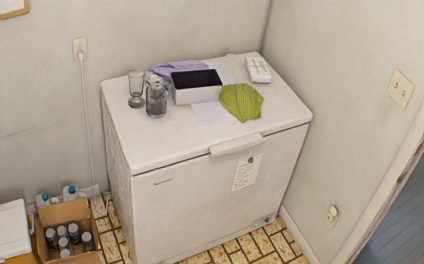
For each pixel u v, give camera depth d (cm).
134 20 165.6
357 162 161.6
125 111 154.6
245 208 196.3
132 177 138.5
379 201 150.3
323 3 160.1
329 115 174.2
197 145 146.5
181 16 177.1
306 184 202.7
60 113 175.6
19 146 173.2
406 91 126.7
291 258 212.9
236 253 211.3
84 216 182.5
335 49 160.4
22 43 142.0
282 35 195.4
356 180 164.2
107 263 193.9
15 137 168.7
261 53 218.3
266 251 214.6
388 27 128.6
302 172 204.3
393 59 130.1
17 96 156.0
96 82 176.1
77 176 207.8
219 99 167.5
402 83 127.9
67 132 185.1
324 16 161.8
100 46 164.9
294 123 168.0
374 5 132.3
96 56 167.1
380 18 131.2
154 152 140.6
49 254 173.1
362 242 171.6
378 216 155.9
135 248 171.1
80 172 207.1
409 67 123.4
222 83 162.6
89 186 217.9
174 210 164.7
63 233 174.6
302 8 174.8
